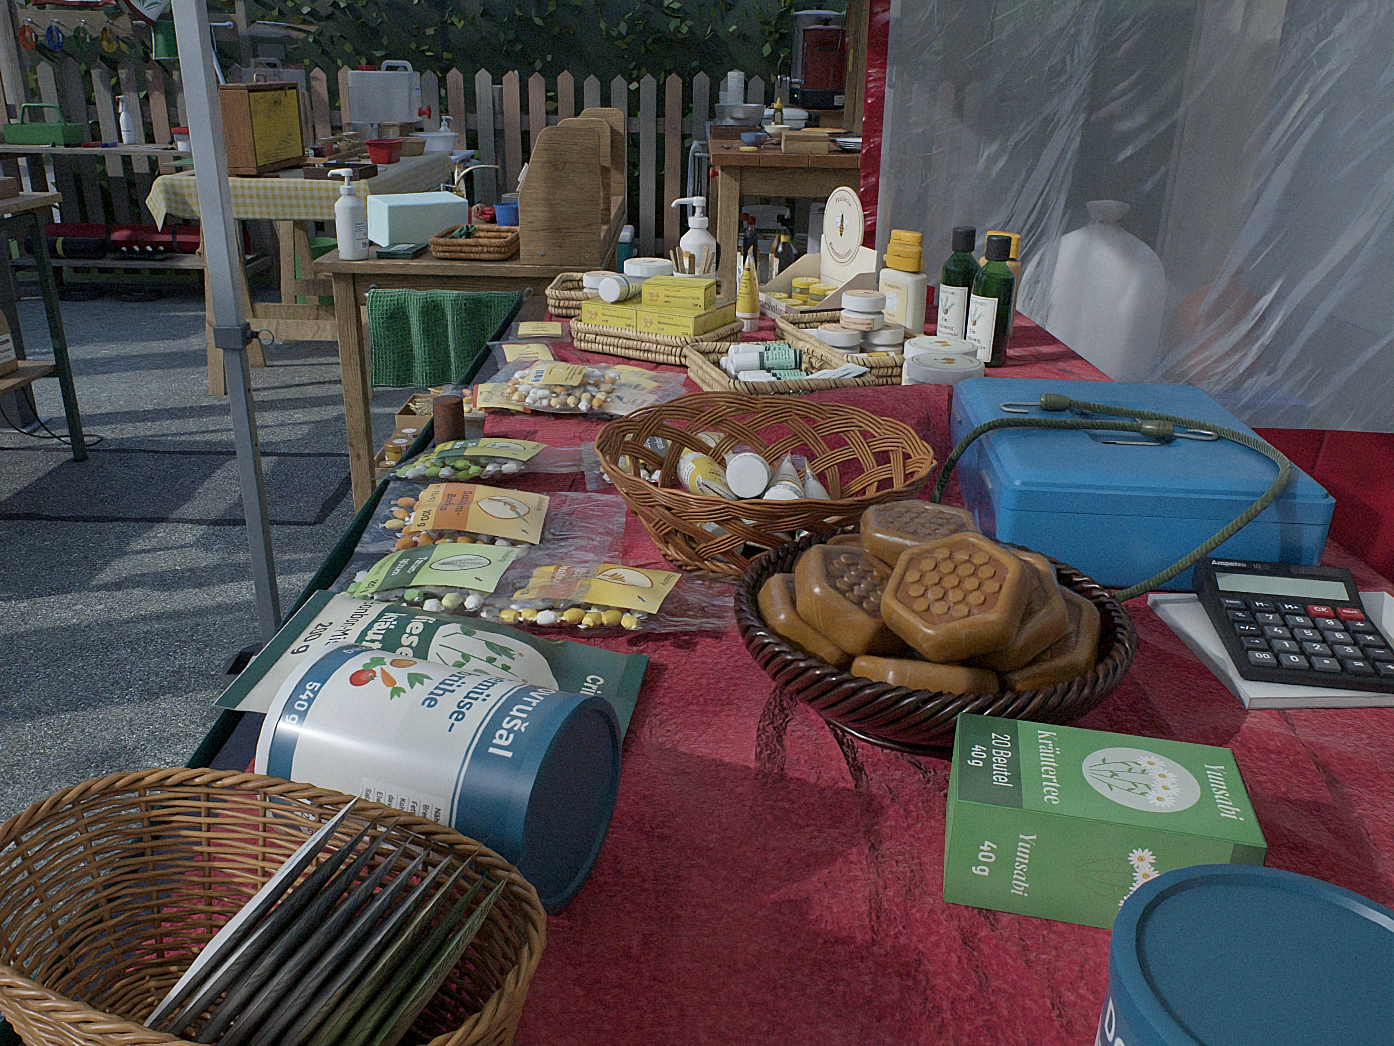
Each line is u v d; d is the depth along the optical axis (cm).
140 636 243.5
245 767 63.3
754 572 73.1
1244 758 65.9
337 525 302.6
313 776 51.4
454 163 531.3
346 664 54.2
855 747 66.1
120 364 450.7
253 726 67.1
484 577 78.0
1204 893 34.2
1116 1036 31.3
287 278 483.1
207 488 325.7
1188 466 86.3
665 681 72.7
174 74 564.9
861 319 145.2
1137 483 83.9
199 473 337.1
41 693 221.4
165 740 207.2
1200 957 31.7
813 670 61.7
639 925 52.2
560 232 213.7
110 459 346.9
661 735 66.9
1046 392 105.0
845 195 174.9
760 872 55.8
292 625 71.1
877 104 184.7
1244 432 94.6
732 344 141.4
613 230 254.0
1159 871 50.8
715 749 65.6
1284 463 84.7
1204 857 50.0
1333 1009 30.1
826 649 66.2
